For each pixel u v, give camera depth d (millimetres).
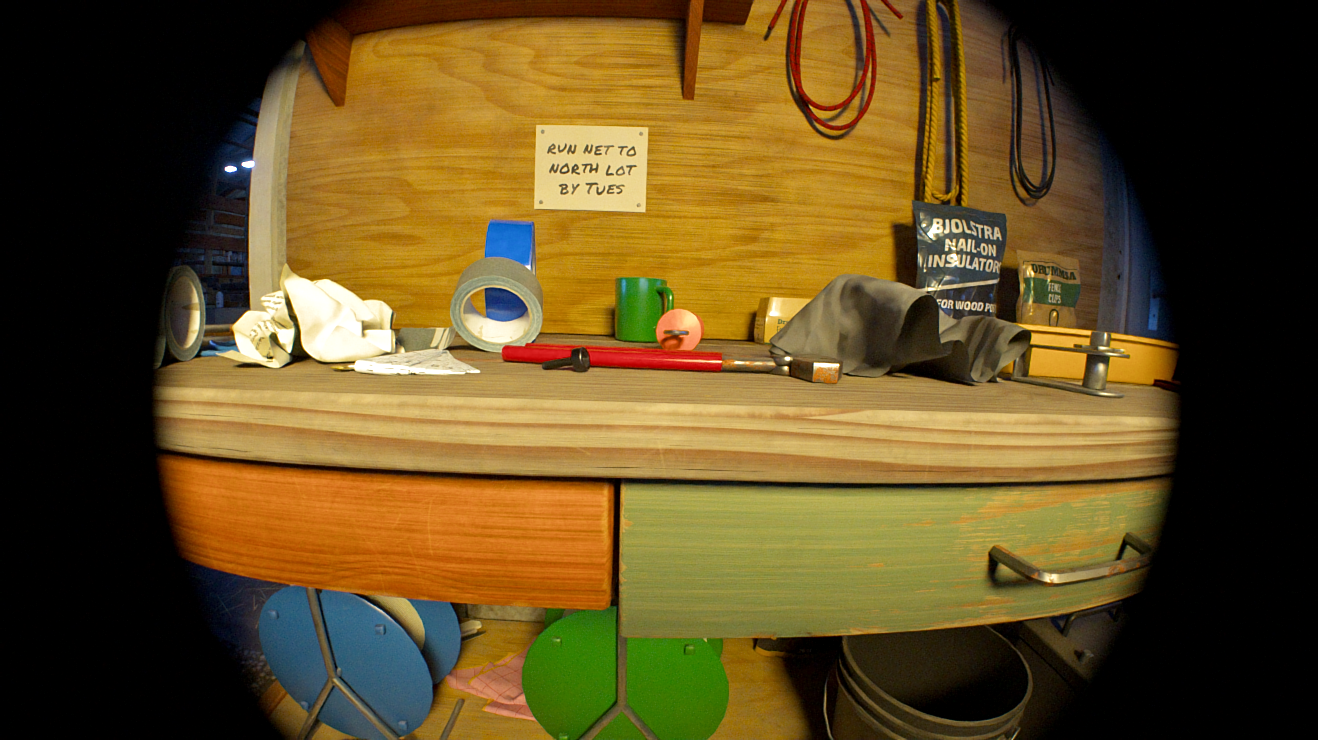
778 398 230
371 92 734
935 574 250
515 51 733
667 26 734
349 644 531
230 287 2032
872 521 242
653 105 760
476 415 200
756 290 825
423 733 633
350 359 309
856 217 806
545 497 234
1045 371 405
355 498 231
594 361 327
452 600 244
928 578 250
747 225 803
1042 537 249
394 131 750
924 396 256
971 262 701
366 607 521
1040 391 304
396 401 199
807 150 782
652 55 743
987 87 763
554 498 234
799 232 808
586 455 205
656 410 203
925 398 249
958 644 608
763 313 725
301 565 238
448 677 739
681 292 821
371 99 737
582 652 543
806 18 736
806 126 774
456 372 271
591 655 544
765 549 242
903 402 233
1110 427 212
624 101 757
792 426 205
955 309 718
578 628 537
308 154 749
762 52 747
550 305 818
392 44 719
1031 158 790
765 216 801
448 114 749
